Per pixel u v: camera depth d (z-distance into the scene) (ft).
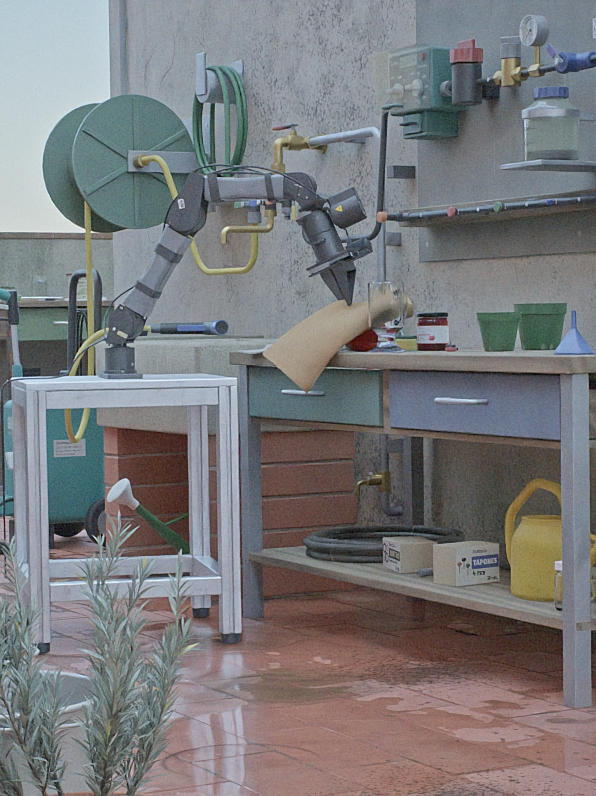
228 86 17.511
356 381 12.838
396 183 15.392
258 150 17.427
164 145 18.051
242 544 14.357
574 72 13.256
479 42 14.246
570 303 13.438
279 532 15.302
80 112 18.454
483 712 10.791
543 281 13.705
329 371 13.151
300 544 15.392
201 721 10.652
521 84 13.802
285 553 14.153
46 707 6.605
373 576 12.815
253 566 14.286
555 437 10.921
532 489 11.807
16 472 14.031
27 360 26.547
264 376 13.983
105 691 5.990
